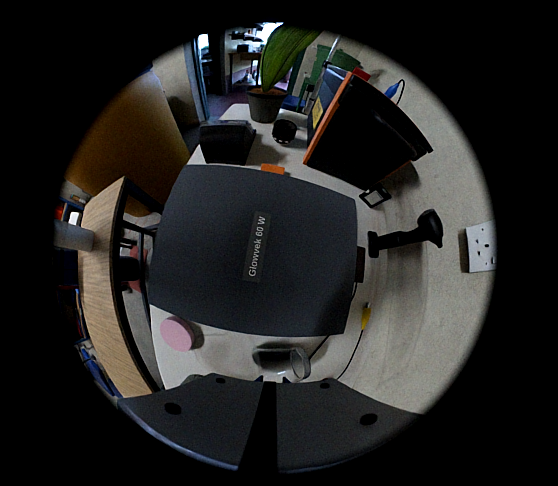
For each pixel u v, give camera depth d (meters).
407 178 0.219
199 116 0.896
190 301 0.183
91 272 0.154
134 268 0.670
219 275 0.198
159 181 0.664
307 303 0.213
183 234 0.196
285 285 0.212
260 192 0.227
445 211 0.112
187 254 0.193
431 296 0.136
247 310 0.197
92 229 0.170
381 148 0.148
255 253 0.211
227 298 0.195
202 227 0.203
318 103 0.194
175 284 0.183
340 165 0.237
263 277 0.208
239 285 0.201
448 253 0.108
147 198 0.397
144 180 0.533
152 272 0.176
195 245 0.198
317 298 0.217
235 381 0.054
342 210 0.251
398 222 0.271
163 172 0.649
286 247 0.221
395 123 0.081
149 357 0.620
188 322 0.191
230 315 0.192
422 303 0.156
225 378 0.055
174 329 0.164
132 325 0.643
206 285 0.192
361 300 0.253
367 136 0.139
